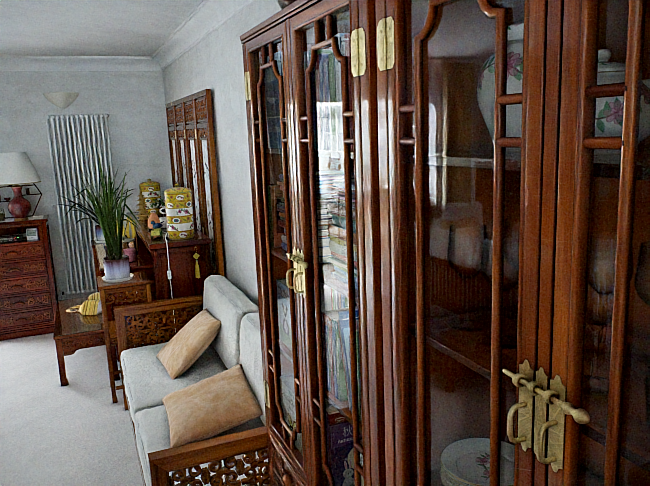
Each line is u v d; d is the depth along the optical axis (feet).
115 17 12.987
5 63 18.324
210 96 13.387
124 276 13.587
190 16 13.067
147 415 9.788
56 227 19.712
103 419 12.890
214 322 11.482
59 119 19.238
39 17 12.656
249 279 12.255
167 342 13.184
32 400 13.978
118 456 11.372
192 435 8.719
